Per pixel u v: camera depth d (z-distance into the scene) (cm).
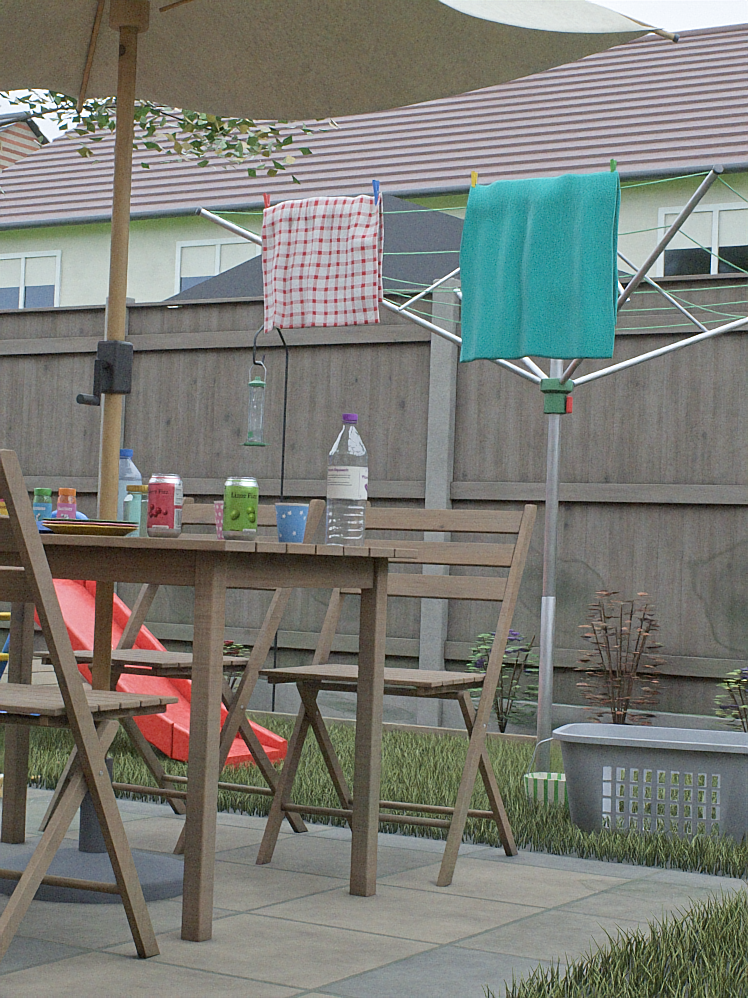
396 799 515.4
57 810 292.8
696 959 319.5
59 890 357.7
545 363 725.7
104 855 373.8
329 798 508.7
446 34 416.7
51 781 524.8
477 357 477.5
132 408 831.6
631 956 308.9
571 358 466.2
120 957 311.5
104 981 293.8
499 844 449.4
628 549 703.9
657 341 701.6
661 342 700.8
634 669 680.0
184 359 817.6
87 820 375.6
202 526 808.5
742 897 373.8
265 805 490.8
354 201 503.9
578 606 713.6
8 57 450.5
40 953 312.4
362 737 377.6
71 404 850.4
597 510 711.2
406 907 366.0
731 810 453.0
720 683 682.5
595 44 416.4
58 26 455.8
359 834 376.9
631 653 699.0
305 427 782.9
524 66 421.0
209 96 461.4
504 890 389.3
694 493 688.7
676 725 688.2
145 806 495.9
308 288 508.2
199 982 295.6
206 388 810.7
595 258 464.8
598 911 369.9
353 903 368.1
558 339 469.3
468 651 734.9
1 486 274.9
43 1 437.3
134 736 467.8
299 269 511.5
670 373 698.2
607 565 708.1
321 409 779.1
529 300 471.8
